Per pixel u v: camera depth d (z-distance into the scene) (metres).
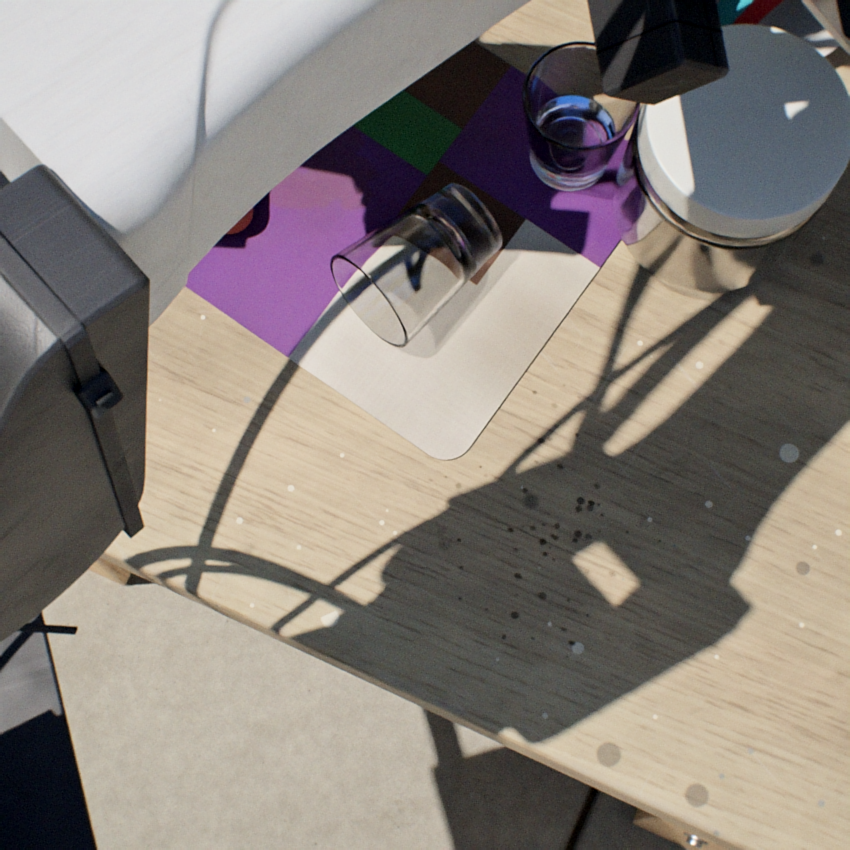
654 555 0.710
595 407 0.726
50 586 0.354
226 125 0.286
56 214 0.264
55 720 0.667
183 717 1.545
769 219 0.641
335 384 0.726
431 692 0.697
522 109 0.757
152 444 0.721
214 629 1.564
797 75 0.653
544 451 0.721
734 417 0.725
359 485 0.717
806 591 0.707
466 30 0.342
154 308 0.310
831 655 0.701
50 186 0.266
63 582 0.358
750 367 0.730
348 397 0.725
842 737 0.693
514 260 0.740
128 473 0.329
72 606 1.569
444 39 0.337
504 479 0.718
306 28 0.292
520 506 0.715
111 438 0.305
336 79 0.313
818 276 0.740
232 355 0.731
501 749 1.539
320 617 0.704
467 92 0.759
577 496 0.716
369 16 0.302
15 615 0.352
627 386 0.728
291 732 1.542
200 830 1.521
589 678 0.698
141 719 1.545
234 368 0.730
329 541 0.712
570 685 0.697
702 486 0.718
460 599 0.706
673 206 0.656
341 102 0.324
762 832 0.684
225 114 0.285
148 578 0.733
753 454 0.721
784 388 0.728
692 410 0.726
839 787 0.688
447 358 0.729
